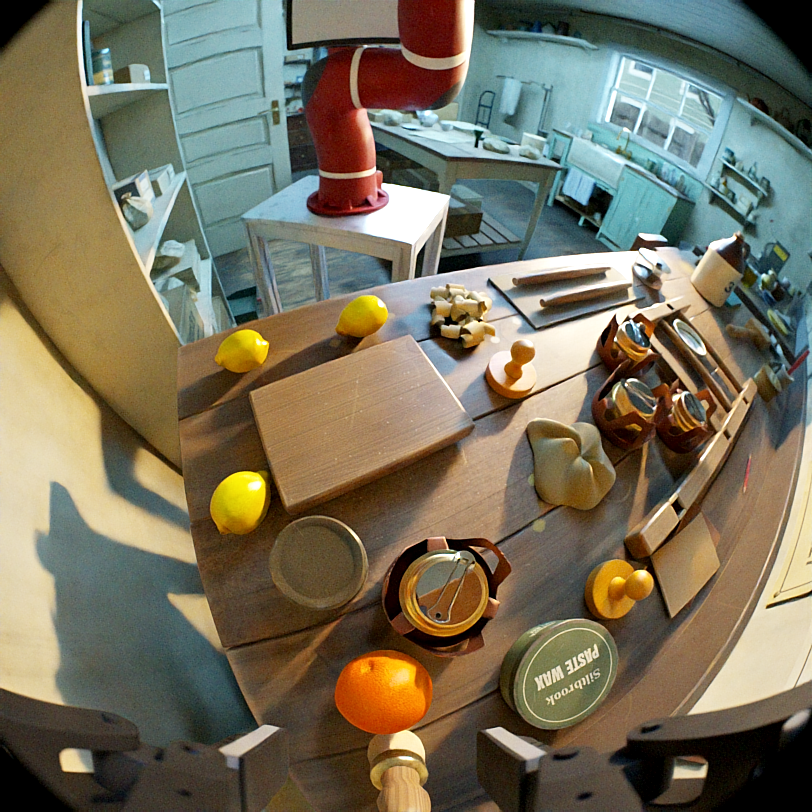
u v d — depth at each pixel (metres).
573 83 2.199
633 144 2.072
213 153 1.437
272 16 0.816
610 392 0.359
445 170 1.371
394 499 0.306
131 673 0.289
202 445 0.322
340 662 0.215
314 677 0.204
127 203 0.507
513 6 1.789
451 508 0.303
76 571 0.307
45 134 0.144
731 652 0.118
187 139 1.274
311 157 3.096
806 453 0.232
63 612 0.227
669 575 0.246
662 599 0.236
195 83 0.994
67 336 0.422
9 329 0.266
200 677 0.477
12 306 0.271
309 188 0.764
